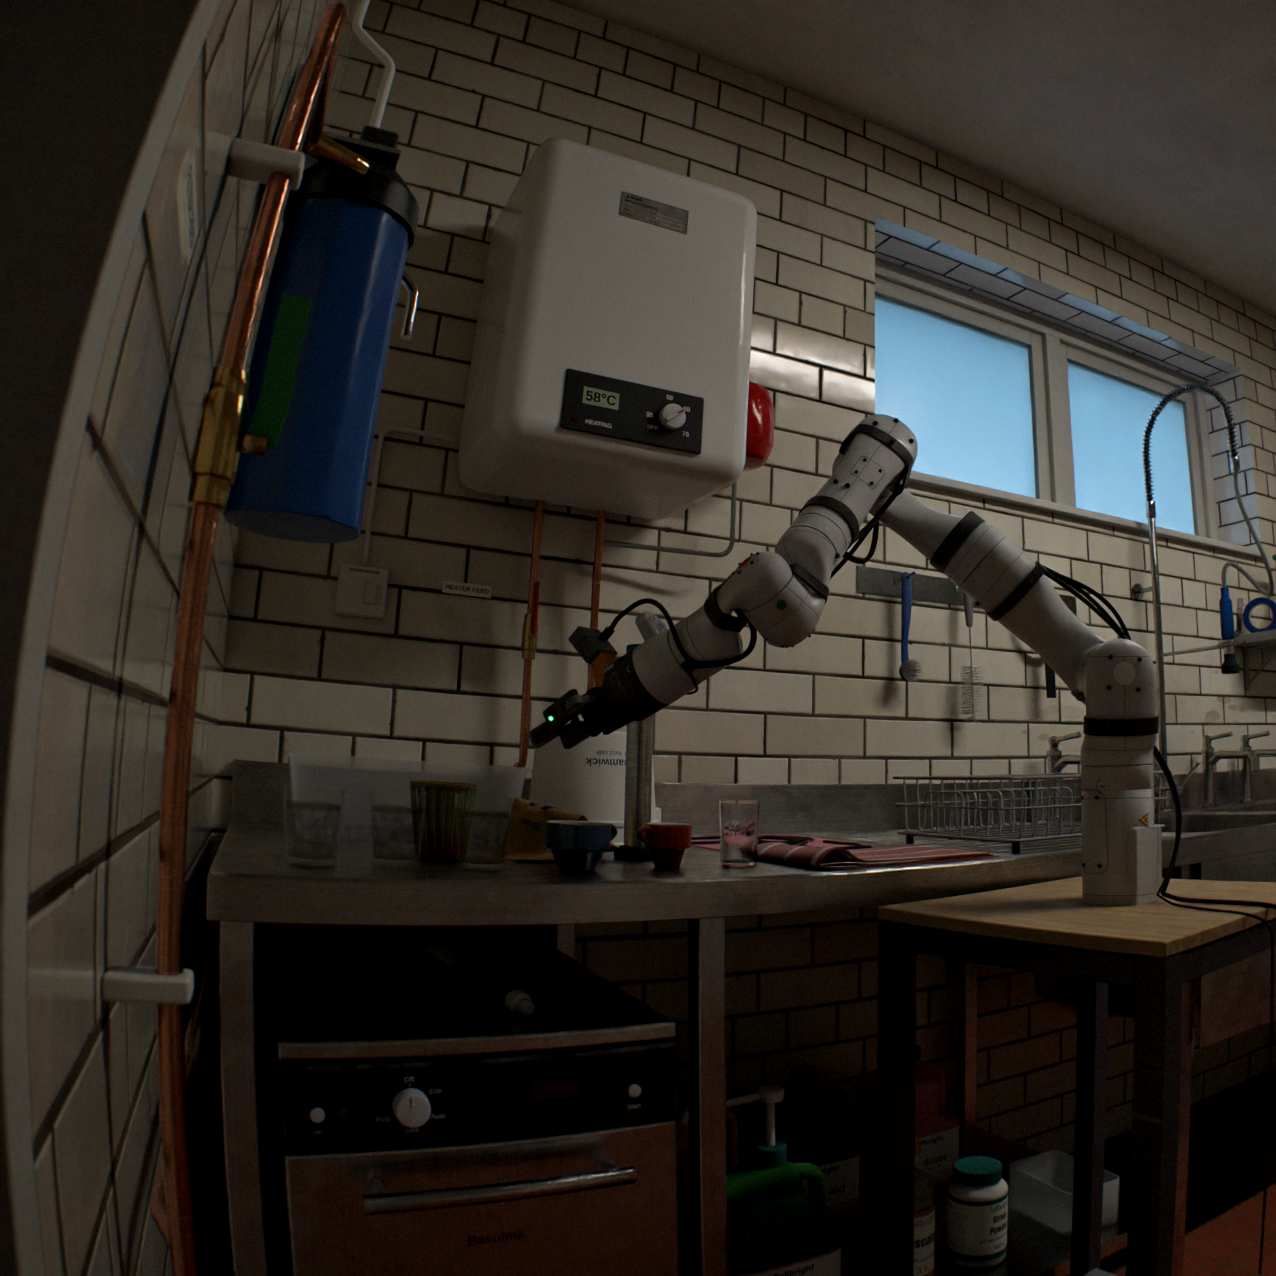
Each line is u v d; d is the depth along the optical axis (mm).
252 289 487
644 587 1838
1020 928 966
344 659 1490
